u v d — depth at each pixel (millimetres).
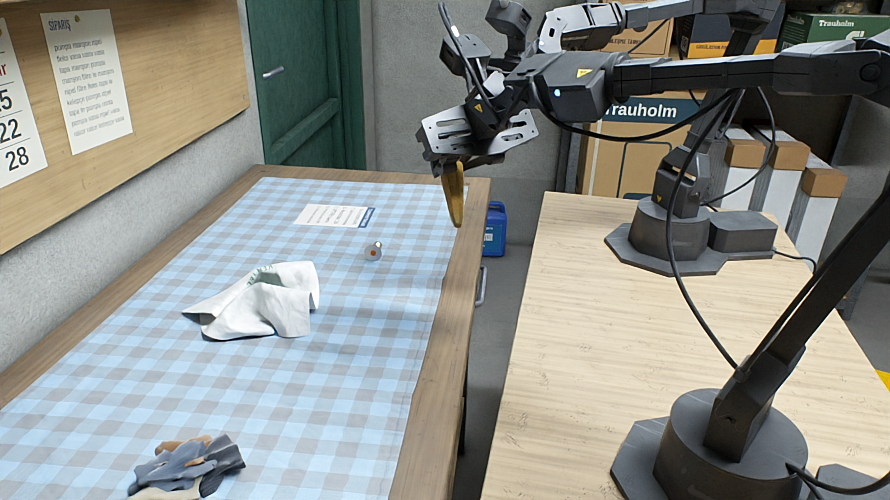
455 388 807
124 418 744
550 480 648
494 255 2975
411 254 1141
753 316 943
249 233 1204
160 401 771
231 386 799
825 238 2494
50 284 899
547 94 600
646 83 530
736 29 1000
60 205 881
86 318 932
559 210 1294
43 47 832
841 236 2924
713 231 1117
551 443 695
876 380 813
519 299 2640
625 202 1342
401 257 1130
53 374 814
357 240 1188
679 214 1064
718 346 547
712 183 2567
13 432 720
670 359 841
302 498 644
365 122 2719
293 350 870
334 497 646
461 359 862
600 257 1106
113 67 975
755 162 2345
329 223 1250
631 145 2398
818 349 871
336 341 892
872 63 404
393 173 1531
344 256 1128
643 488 631
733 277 1052
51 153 858
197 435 721
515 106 599
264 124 1610
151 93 1080
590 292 995
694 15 2253
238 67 1406
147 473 640
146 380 806
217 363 840
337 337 901
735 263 1098
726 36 2264
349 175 1510
